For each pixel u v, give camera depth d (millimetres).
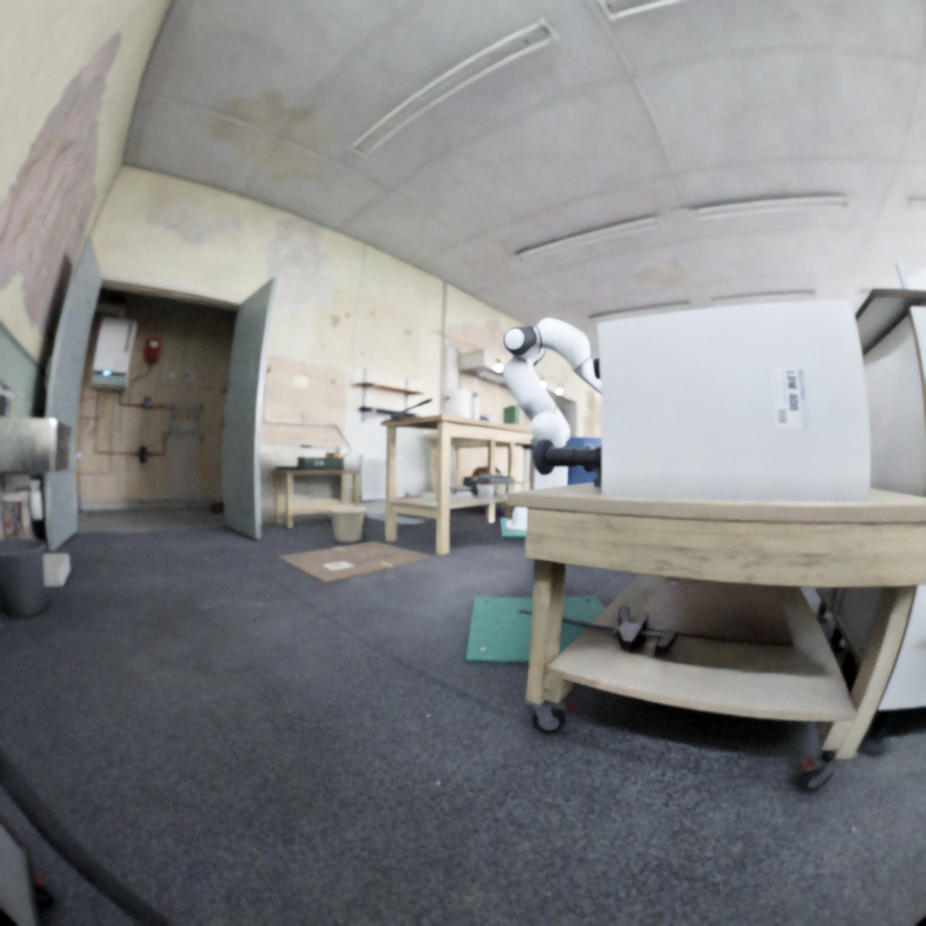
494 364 5099
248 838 281
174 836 218
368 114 1923
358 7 949
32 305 904
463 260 4363
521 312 6070
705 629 684
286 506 2913
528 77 1587
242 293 2792
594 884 244
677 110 1600
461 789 483
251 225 2751
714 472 471
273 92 1504
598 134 2064
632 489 555
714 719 575
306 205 2991
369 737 619
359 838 343
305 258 3271
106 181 1389
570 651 681
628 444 562
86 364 2381
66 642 568
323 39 1150
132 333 2628
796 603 701
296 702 703
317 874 252
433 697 797
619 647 676
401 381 4365
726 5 557
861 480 314
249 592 1380
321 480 3532
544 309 5882
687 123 1696
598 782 472
